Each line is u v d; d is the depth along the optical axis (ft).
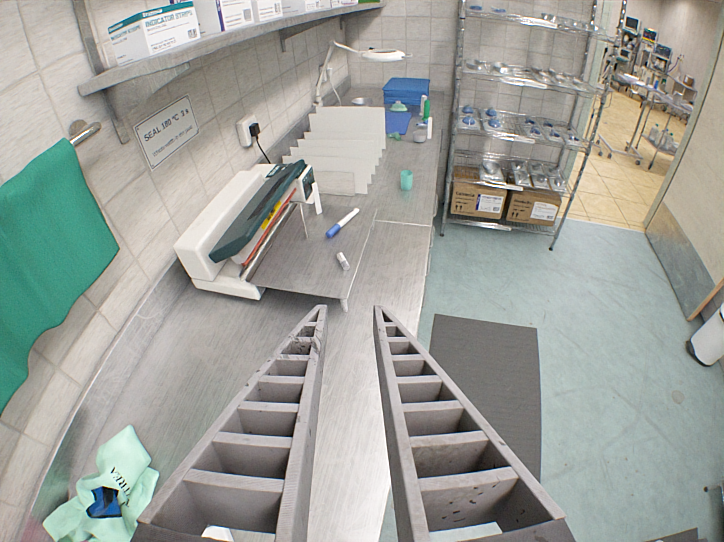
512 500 0.189
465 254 6.977
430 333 5.642
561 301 5.919
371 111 3.877
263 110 3.584
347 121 3.773
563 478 3.668
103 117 1.598
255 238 2.372
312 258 2.543
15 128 1.012
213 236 2.377
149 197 2.177
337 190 3.489
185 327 2.358
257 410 0.253
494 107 6.310
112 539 1.050
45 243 1.152
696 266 5.026
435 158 4.032
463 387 4.873
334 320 2.368
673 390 4.230
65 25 1.076
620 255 6.719
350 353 2.171
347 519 1.434
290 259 2.548
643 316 5.444
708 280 4.594
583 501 3.363
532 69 5.159
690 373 4.367
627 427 3.992
